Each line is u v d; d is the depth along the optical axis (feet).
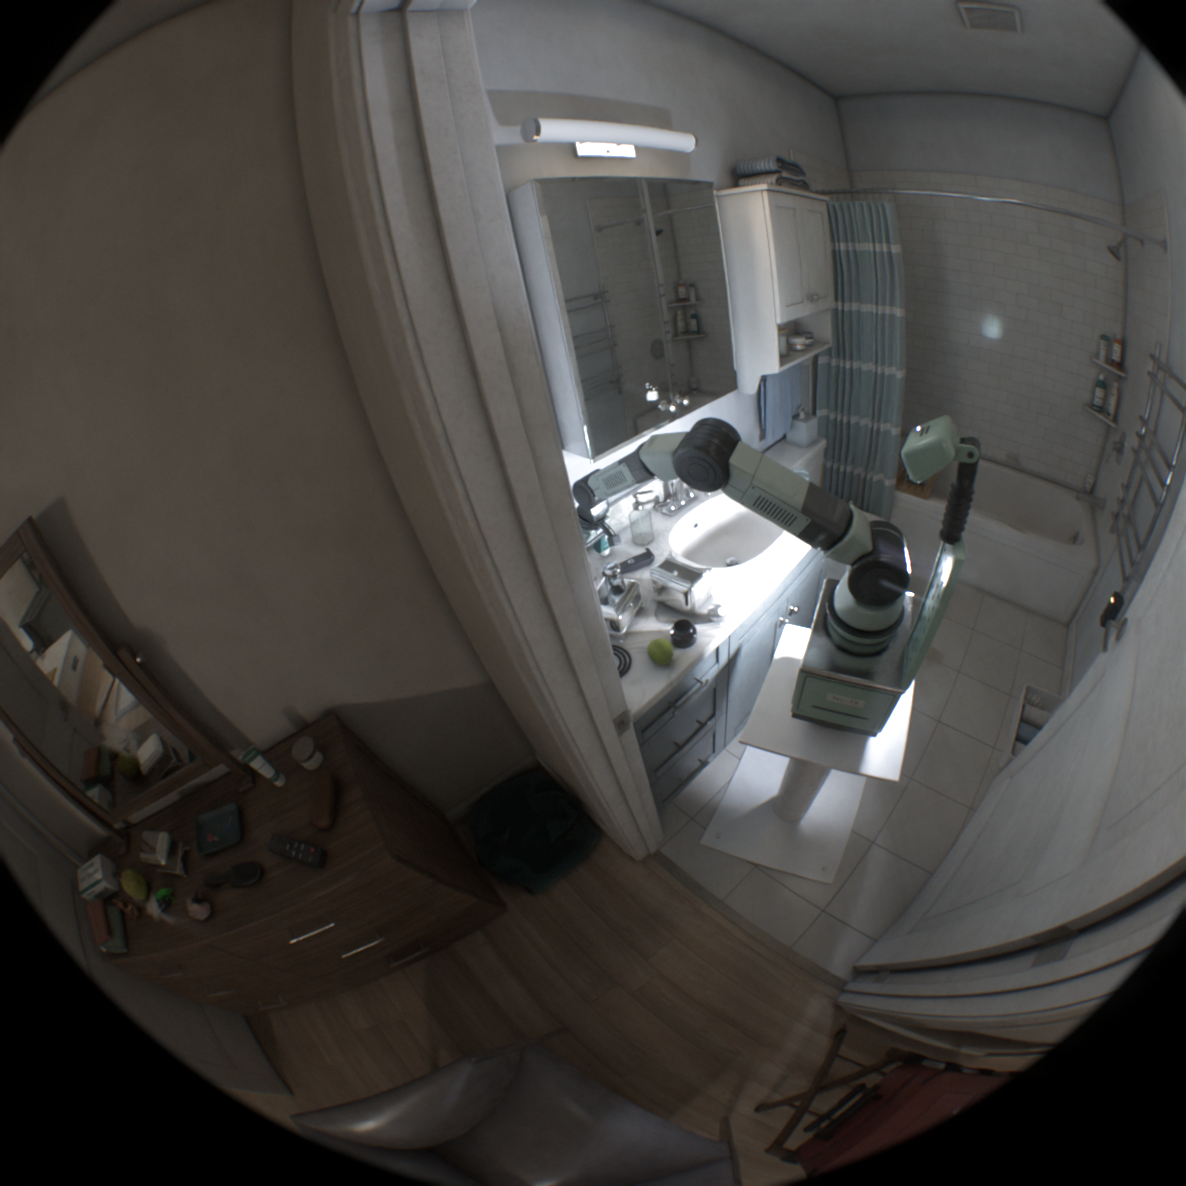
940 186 5.102
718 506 5.125
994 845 1.831
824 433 7.432
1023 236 4.316
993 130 3.531
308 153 1.547
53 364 0.994
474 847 4.233
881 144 5.480
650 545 4.471
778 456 6.233
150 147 0.946
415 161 0.945
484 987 2.545
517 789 4.703
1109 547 3.540
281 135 1.628
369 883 1.939
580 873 3.869
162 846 1.333
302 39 1.010
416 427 1.423
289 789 2.374
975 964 0.756
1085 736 1.504
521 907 3.508
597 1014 2.257
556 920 3.349
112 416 1.489
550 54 2.510
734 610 3.496
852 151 6.025
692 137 3.379
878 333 5.633
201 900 1.185
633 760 2.809
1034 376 5.407
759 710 2.895
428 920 2.438
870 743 2.401
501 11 2.030
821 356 6.664
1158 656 0.907
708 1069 1.440
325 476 2.731
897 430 6.176
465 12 0.764
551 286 3.076
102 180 0.760
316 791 2.278
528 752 5.056
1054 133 2.512
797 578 4.331
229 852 1.731
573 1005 2.371
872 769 2.231
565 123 2.584
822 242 4.960
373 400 2.282
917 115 4.514
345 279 1.714
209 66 0.892
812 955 2.433
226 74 1.044
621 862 3.942
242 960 1.136
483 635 2.904
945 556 1.693
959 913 1.419
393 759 3.718
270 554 2.565
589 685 2.125
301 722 2.960
